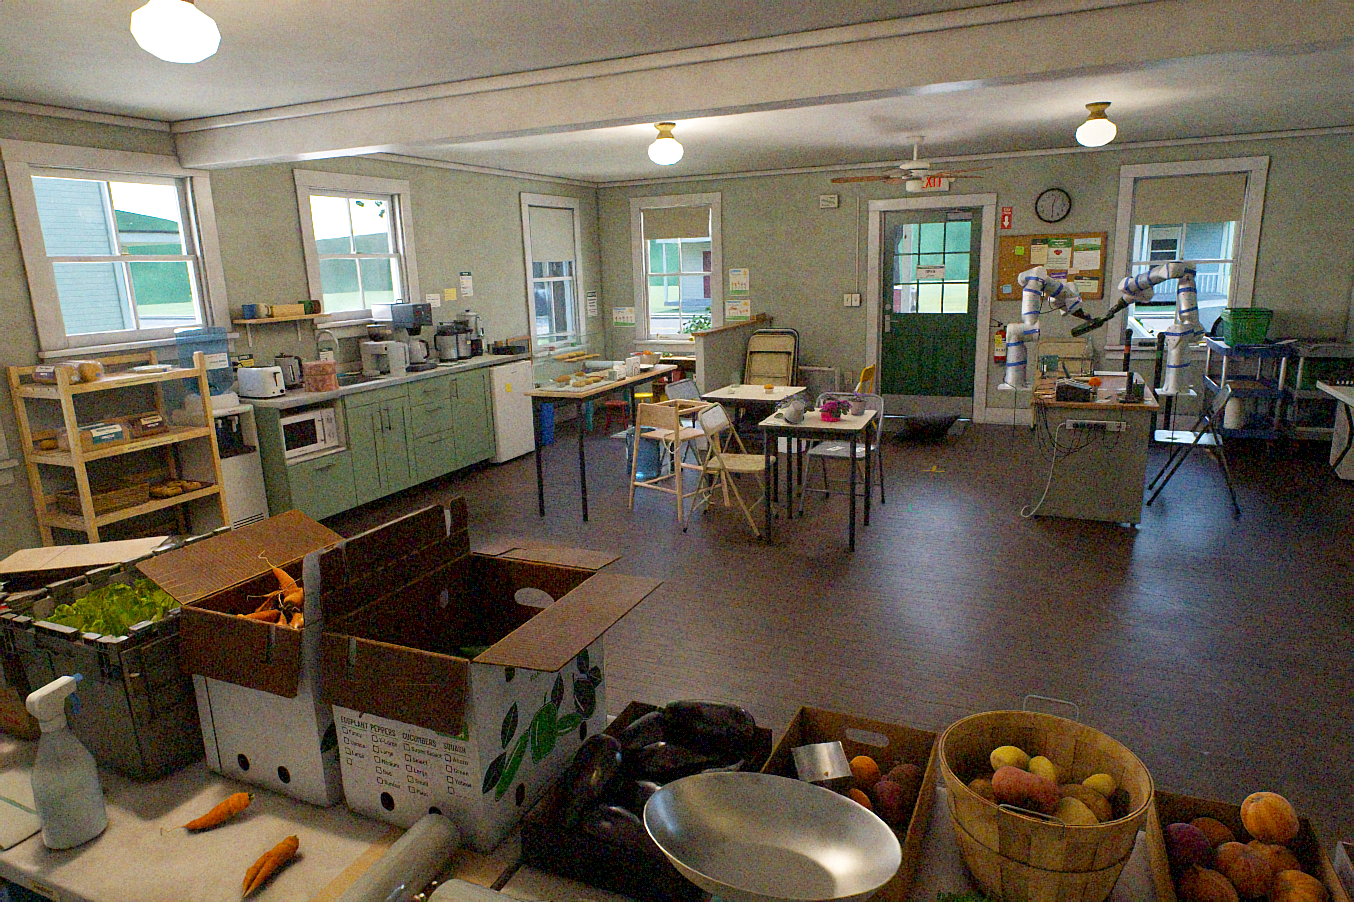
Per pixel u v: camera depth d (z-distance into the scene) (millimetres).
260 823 1439
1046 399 5196
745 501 5852
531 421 7417
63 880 1319
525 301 8293
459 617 1717
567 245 8927
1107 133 5188
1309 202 6832
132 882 1308
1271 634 3623
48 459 4208
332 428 5514
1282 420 6992
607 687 3349
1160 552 4631
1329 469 6198
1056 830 1092
